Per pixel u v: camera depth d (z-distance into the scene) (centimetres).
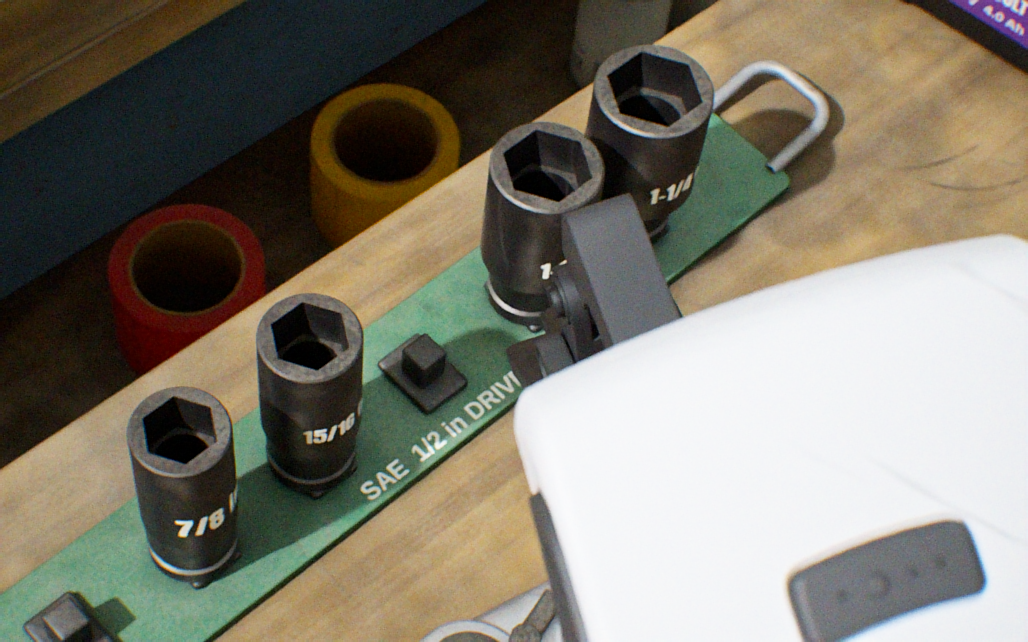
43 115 79.2
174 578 71.3
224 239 134.4
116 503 73.9
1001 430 21.7
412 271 80.6
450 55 153.5
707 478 21.4
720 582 21.3
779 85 87.5
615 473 21.4
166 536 68.3
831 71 88.2
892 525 21.5
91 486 74.2
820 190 84.5
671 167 75.5
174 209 134.6
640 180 76.0
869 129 86.5
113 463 74.8
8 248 86.5
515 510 75.1
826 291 22.1
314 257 142.3
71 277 139.8
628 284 33.0
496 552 74.0
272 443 71.4
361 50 95.7
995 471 21.6
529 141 73.7
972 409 21.7
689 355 21.8
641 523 21.4
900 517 21.5
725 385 21.6
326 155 138.0
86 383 135.3
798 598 21.2
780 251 82.6
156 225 133.7
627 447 21.5
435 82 152.0
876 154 85.8
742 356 21.7
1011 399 21.7
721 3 90.0
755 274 81.8
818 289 22.3
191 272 139.1
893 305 21.9
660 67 76.3
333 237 141.9
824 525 21.4
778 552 21.4
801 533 21.4
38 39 75.7
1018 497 21.6
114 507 73.8
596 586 21.3
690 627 21.3
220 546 69.9
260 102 92.7
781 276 81.9
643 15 144.0
